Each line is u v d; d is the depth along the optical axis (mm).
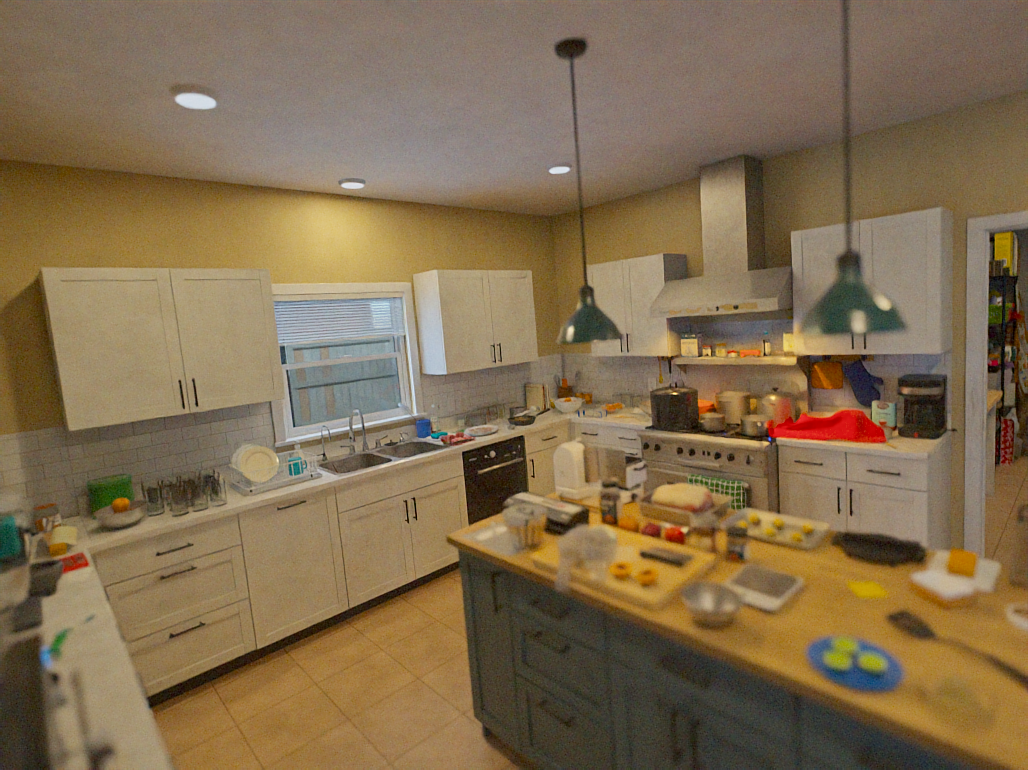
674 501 2161
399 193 3928
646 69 2226
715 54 2142
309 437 3679
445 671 2790
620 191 4430
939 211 2865
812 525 2001
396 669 2838
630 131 2976
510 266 4932
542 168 3571
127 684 1388
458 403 4568
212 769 2267
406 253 4197
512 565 1917
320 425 3831
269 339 3209
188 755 2355
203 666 2756
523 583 1933
